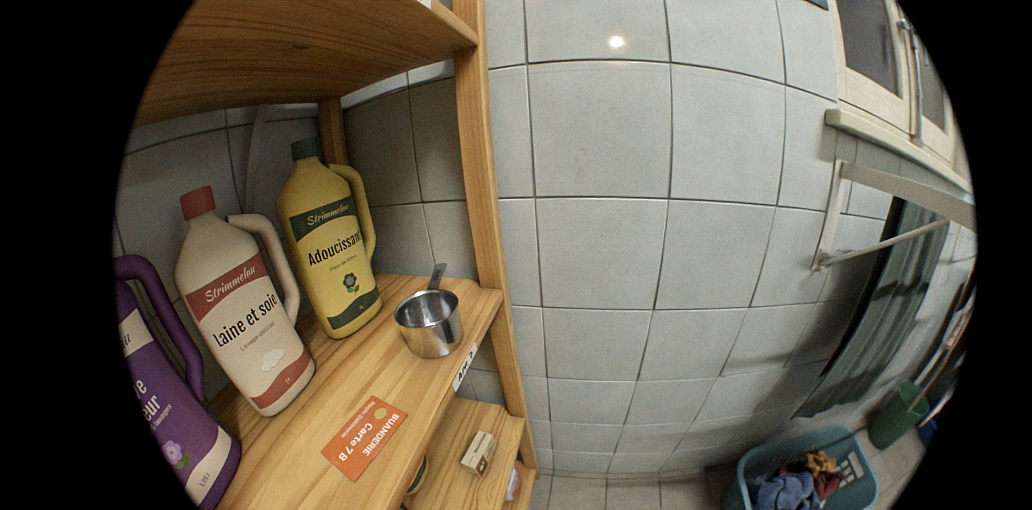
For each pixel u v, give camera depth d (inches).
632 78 12.04
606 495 26.95
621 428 24.32
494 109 13.88
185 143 4.61
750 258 14.86
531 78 12.87
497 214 15.10
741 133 11.97
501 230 15.89
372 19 5.84
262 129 8.95
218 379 6.48
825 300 14.75
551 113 13.56
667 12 9.94
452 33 8.78
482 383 24.02
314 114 13.50
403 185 16.69
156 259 3.62
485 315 13.93
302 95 10.28
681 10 9.69
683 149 13.12
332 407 7.62
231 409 5.52
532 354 21.08
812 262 13.87
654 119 12.76
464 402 23.95
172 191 4.37
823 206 12.19
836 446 16.72
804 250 13.72
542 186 15.37
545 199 15.67
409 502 13.47
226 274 5.12
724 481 24.47
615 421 23.81
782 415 21.26
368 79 11.98
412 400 8.63
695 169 13.43
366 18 5.63
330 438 6.31
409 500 13.64
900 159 8.29
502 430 21.01
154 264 3.49
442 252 18.37
